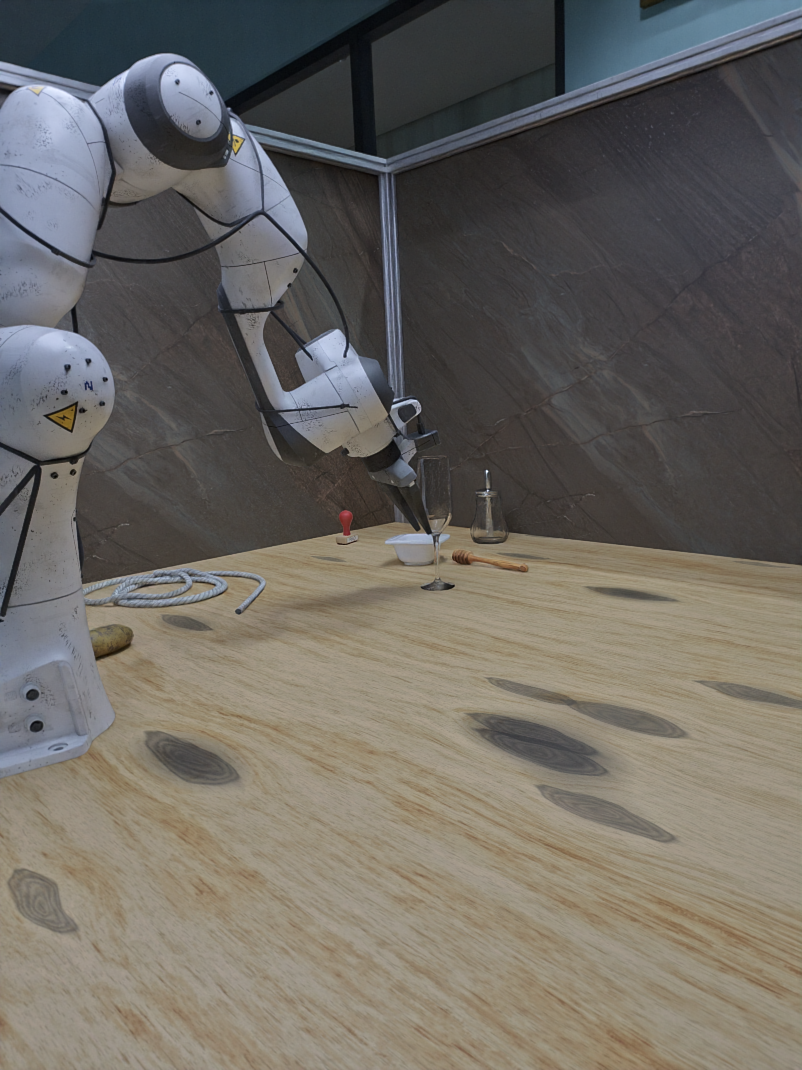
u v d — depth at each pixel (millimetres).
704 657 890
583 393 1561
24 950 453
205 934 460
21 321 739
